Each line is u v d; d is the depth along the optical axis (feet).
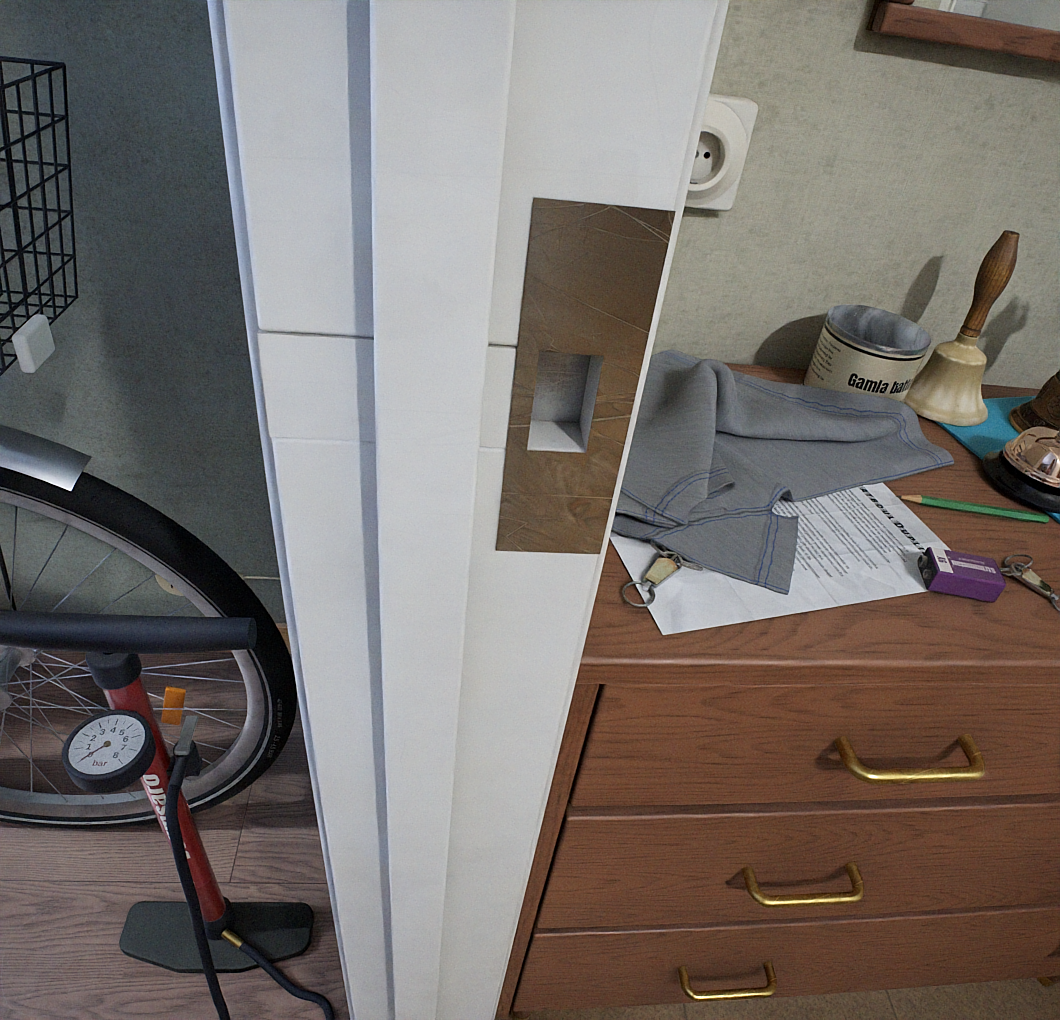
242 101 0.515
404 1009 1.599
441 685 0.879
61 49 2.496
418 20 0.459
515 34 0.500
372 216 0.538
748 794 1.671
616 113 0.537
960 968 2.610
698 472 1.681
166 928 3.189
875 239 2.126
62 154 2.709
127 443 3.532
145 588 4.137
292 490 0.734
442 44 0.468
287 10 0.482
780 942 2.284
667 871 1.894
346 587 0.822
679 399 1.903
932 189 2.041
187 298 3.103
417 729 0.932
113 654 2.052
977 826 1.873
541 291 0.619
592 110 0.534
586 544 0.802
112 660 2.036
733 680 1.373
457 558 0.752
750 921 2.201
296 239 0.580
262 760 3.204
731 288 2.199
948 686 1.462
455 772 1.070
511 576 0.828
